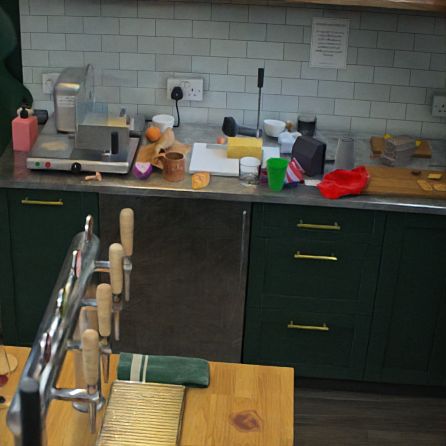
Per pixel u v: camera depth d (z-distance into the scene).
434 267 3.741
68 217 3.864
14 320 4.148
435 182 3.695
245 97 4.128
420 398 4.113
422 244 3.698
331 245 3.751
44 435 1.864
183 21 3.994
